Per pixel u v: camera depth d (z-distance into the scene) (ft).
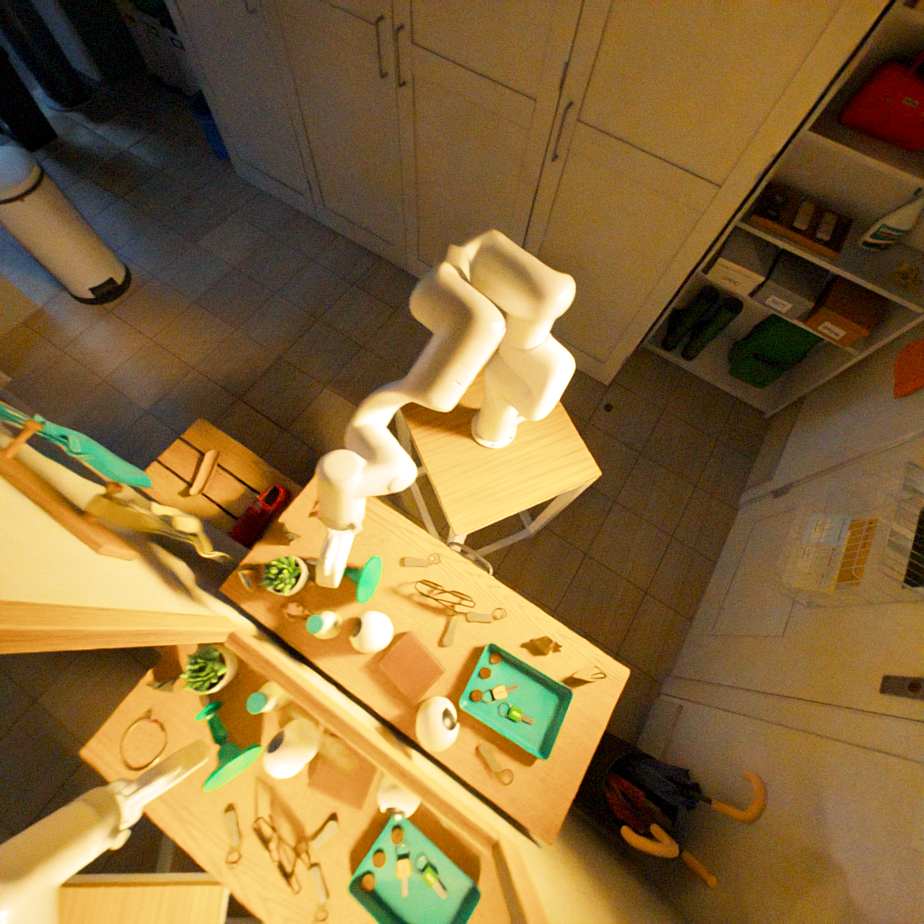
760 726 4.012
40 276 7.632
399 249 7.717
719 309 6.533
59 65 8.700
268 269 7.981
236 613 2.953
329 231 8.406
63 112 9.194
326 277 7.992
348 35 5.177
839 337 5.762
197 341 7.334
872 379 5.571
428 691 2.843
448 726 2.468
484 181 5.711
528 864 2.215
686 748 4.733
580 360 7.318
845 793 3.028
